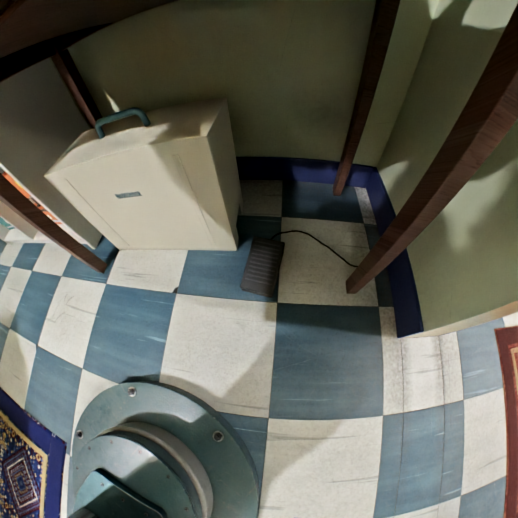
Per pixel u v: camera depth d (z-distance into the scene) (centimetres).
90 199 40.9
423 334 40.9
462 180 16.4
